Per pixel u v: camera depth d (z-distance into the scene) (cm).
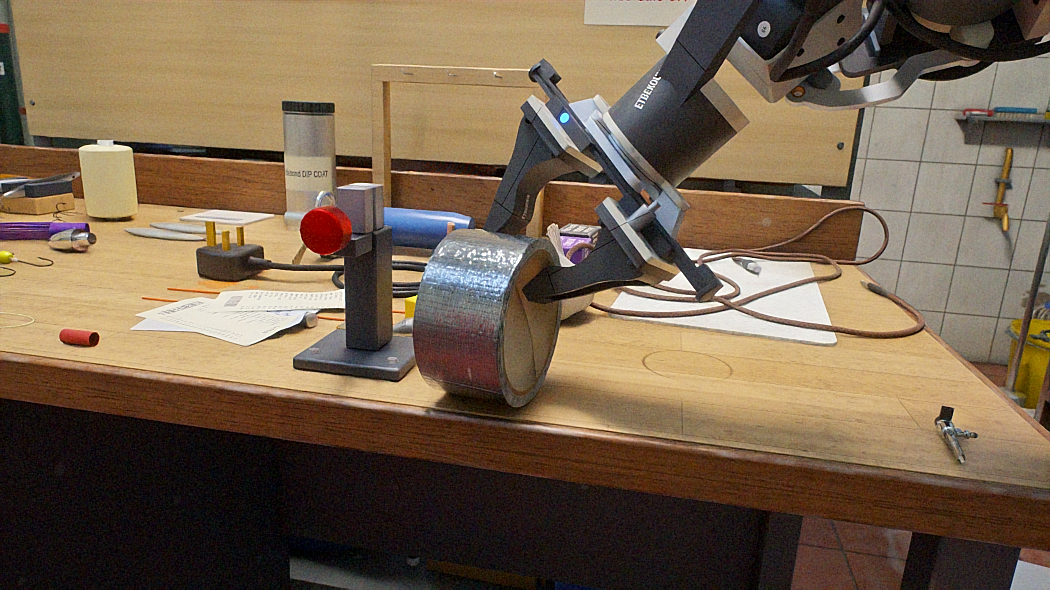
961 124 271.3
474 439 38.1
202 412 41.4
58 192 91.1
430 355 36.6
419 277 66.8
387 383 42.0
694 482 36.1
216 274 62.1
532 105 39.9
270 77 97.8
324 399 39.6
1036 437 38.7
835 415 40.3
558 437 37.1
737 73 85.4
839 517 35.0
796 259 79.7
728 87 86.0
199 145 102.7
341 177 93.1
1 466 60.5
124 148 85.7
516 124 92.4
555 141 38.8
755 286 68.0
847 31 34.5
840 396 43.1
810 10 27.6
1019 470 34.9
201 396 41.1
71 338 45.5
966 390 45.0
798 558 158.6
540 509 99.1
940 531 34.1
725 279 68.8
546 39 88.9
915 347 52.9
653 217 35.7
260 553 104.2
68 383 42.9
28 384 43.6
